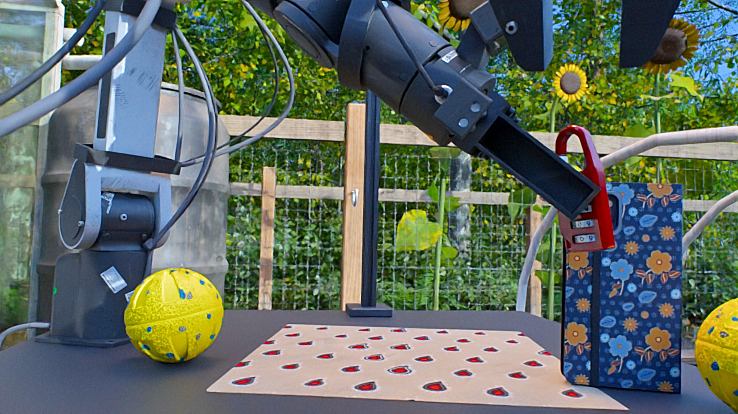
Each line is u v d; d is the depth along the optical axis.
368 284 0.754
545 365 0.464
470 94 0.277
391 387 0.385
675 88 7.089
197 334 0.425
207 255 1.668
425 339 0.571
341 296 2.247
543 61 0.280
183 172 1.593
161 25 0.553
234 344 0.526
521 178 0.305
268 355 0.478
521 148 0.327
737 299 0.346
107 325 0.515
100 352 0.477
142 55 0.540
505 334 0.614
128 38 0.212
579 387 0.397
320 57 0.378
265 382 0.390
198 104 1.689
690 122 8.764
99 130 0.535
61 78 6.049
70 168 1.518
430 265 5.473
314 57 0.392
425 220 2.554
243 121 2.224
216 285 1.721
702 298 5.579
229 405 0.338
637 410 0.348
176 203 1.575
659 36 0.249
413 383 0.397
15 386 0.368
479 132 0.305
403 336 0.586
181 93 0.565
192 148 1.619
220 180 1.732
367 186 0.756
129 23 0.527
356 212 2.257
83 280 0.520
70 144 1.527
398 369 0.438
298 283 3.383
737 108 8.700
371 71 0.348
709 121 8.660
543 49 0.276
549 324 0.701
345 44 0.345
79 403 0.335
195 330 0.423
